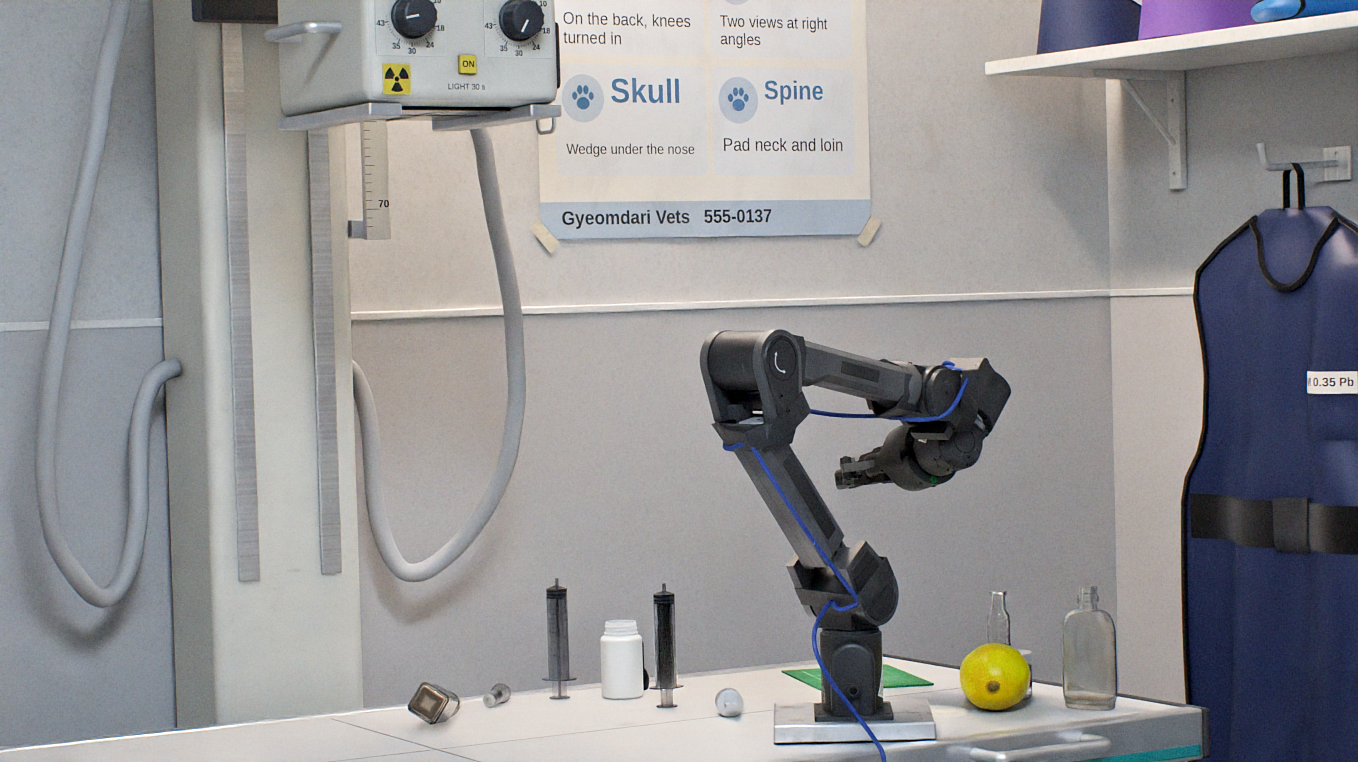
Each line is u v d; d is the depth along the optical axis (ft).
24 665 10.508
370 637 11.224
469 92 9.051
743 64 12.078
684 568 11.959
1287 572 11.731
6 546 10.466
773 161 12.165
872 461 10.199
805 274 12.267
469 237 11.439
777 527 12.194
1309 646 11.597
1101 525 13.102
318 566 10.543
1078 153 13.022
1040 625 12.929
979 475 12.740
